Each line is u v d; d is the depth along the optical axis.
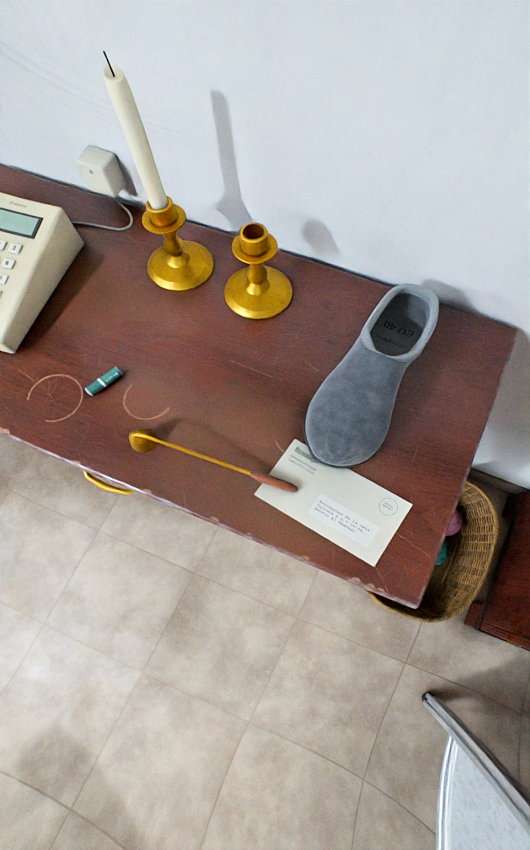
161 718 1.076
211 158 0.521
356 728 1.064
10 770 1.058
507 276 0.514
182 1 0.392
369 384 0.479
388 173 0.447
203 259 0.602
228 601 1.163
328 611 1.152
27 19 0.480
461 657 1.111
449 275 0.553
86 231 0.635
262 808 1.021
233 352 0.569
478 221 0.458
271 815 1.018
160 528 1.225
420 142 0.401
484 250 0.492
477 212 0.448
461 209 0.453
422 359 0.562
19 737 1.073
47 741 1.068
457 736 0.872
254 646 1.128
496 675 1.096
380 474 0.516
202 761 1.047
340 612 1.151
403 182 0.450
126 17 0.424
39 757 1.060
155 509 1.242
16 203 0.551
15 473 1.280
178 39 0.413
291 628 1.140
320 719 1.071
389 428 0.534
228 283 0.594
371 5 0.341
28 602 1.167
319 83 0.389
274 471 0.517
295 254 0.636
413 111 0.379
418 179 0.439
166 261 0.594
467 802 0.840
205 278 0.599
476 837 0.831
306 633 1.136
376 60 0.360
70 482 1.270
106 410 0.546
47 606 1.163
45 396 0.553
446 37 0.338
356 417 0.480
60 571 1.192
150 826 1.020
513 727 1.063
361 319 0.582
